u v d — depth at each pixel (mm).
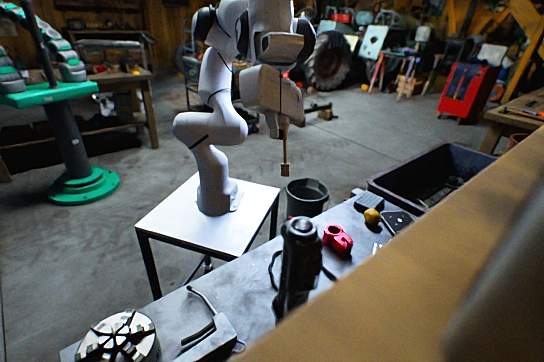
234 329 593
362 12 6181
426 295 182
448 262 208
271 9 530
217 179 1063
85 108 4247
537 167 354
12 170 2693
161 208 1151
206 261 1725
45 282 1685
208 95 974
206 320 606
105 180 2535
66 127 2156
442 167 1611
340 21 6589
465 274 199
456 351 129
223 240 1017
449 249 219
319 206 2113
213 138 970
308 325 160
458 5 8667
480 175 327
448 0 8717
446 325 165
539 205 94
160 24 6493
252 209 1181
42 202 2315
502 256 107
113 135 3494
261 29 536
